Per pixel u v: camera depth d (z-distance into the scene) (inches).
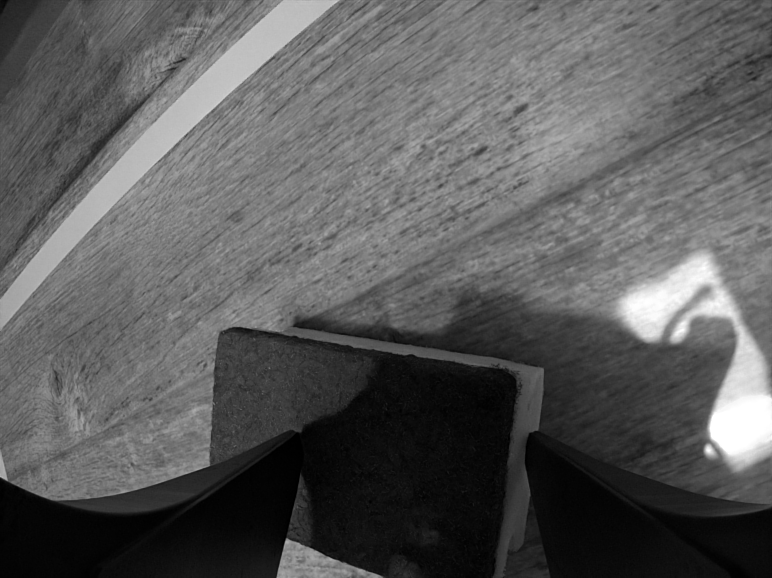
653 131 5.42
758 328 4.92
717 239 5.12
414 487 4.95
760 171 4.89
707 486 5.14
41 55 12.46
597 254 5.74
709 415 5.15
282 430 5.77
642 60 5.44
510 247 6.24
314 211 7.66
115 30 10.52
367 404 5.24
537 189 6.07
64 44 11.77
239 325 8.42
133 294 9.90
